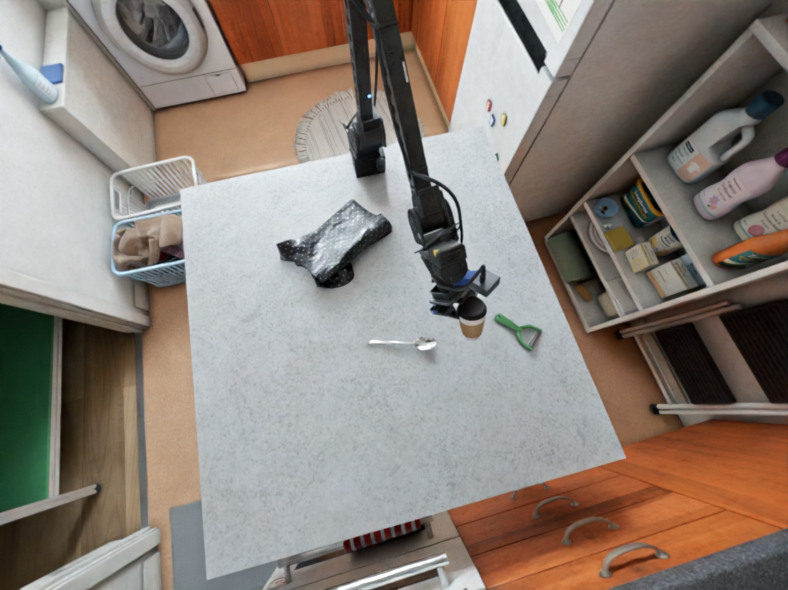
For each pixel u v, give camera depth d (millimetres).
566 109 977
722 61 773
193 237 899
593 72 868
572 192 1522
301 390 773
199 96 1981
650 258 1158
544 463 722
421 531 950
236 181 955
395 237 895
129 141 1677
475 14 1138
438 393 769
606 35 772
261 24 1746
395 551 874
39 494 1168
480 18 1114
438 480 713
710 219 975
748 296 1069
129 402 1482
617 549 630
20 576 1285
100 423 1456
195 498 1363
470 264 869
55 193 1262
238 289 852
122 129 1644
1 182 1068
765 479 780
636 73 913
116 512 1350
